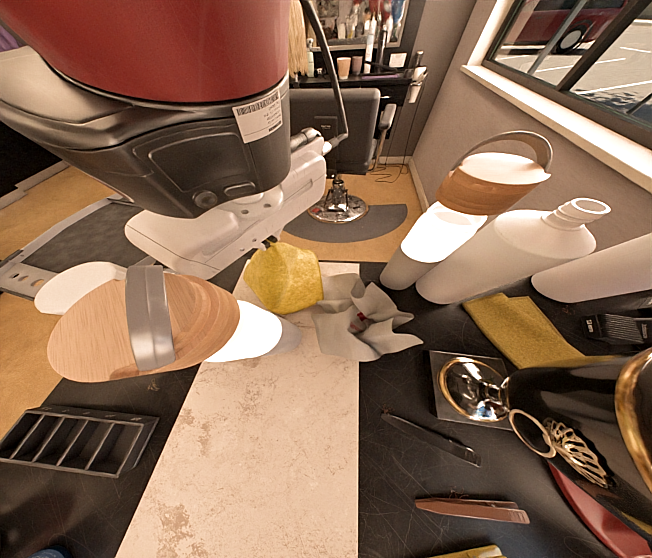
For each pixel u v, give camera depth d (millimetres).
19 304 1310
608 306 319
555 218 153
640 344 275
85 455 235
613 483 80
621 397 81
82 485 222
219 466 225
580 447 89
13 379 1029
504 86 908
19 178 2156
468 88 1185
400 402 255
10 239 1724
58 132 52
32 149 2229
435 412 234
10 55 58
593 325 289
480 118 1053
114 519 206
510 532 189
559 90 744
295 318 329
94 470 214
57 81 56
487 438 230
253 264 328
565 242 154
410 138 1961
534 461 217
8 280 560
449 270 250
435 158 1560
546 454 104
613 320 278
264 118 73
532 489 205
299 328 319
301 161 157
